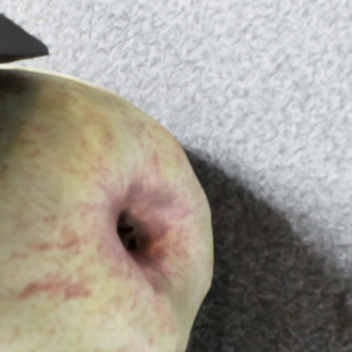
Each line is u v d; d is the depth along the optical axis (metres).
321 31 0.118
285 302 0.129
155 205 0.092
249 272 0.131
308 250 0.126
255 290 0.131
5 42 0.073
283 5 0.120
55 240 0.072
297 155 0.123
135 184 0.088
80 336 0.072
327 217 0.123
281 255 0.128
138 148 0.089
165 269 0.092
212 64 0.127
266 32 0.122
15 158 0.074
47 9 0.138
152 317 0.081
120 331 0.076
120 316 0.076
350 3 0.116
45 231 0.071
